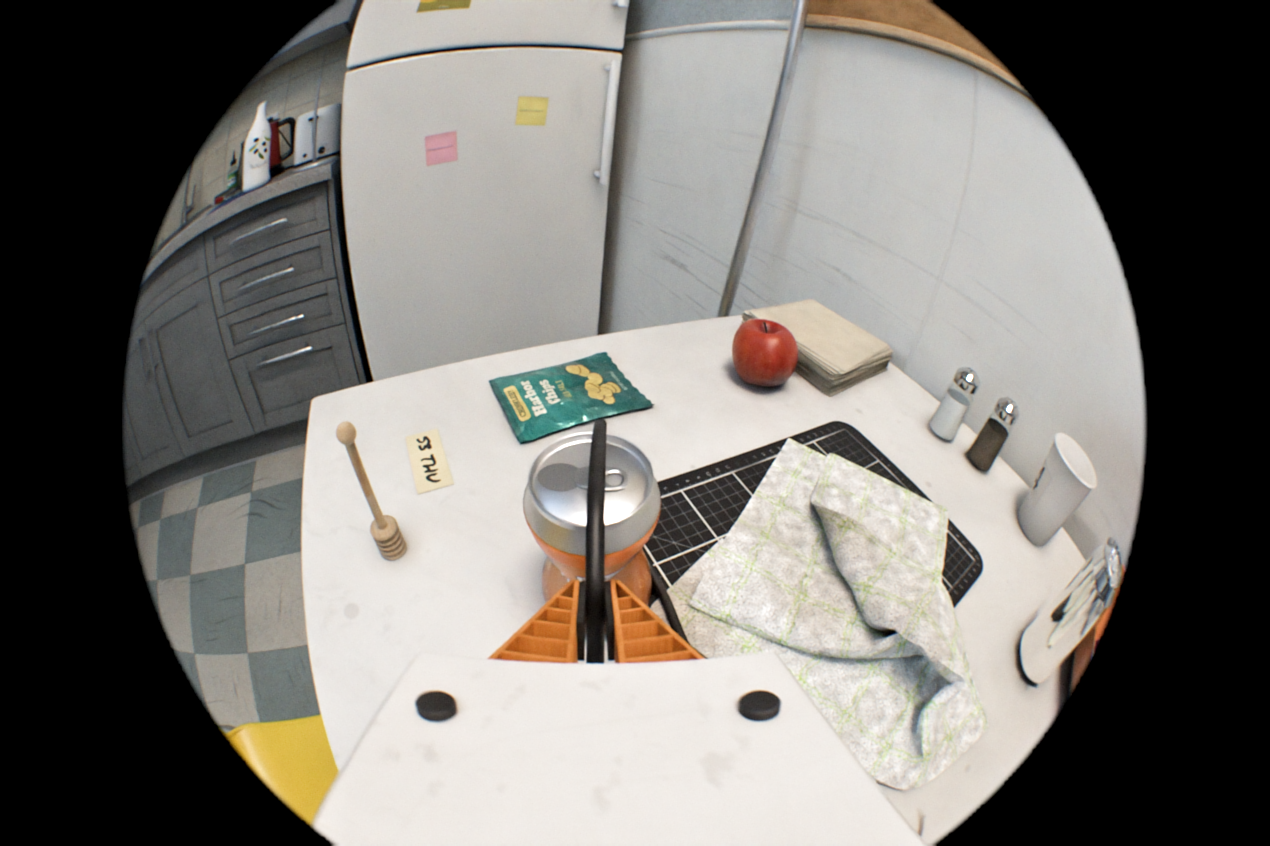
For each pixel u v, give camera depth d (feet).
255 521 3.372
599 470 0.548
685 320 3.490
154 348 2.239
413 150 2.700
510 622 0.825
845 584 0.908
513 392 1.355
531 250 3.735
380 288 3.249
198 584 2.542
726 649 0.804
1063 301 1.036
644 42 2.849
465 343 3.971
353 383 4.032
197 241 2.154
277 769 0.836
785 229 2.344
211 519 3.186
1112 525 0.855
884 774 0.569
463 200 3.167
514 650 0.342
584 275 4.140
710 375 1.579
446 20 2.064
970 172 1.248
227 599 2.608
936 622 0.704
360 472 0.742
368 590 0.816
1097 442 0.971
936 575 0.931
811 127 1.919
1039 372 1.234
